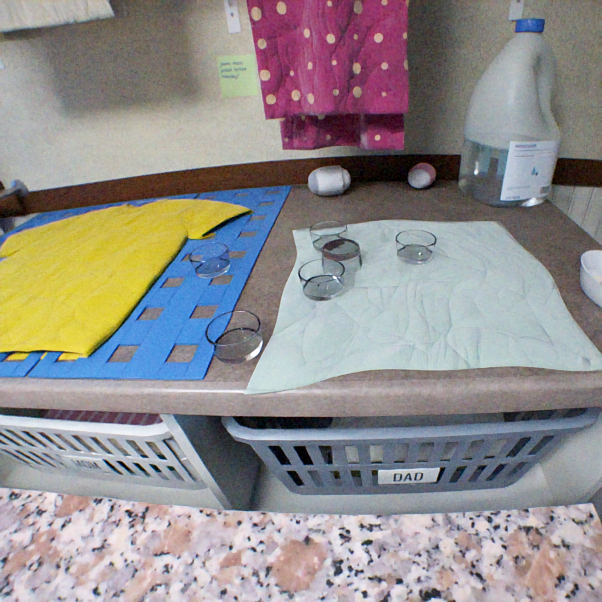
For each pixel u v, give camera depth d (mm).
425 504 625
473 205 632
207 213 628
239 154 740
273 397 314
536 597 241
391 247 508
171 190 787
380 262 476
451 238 525
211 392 315
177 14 566
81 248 558
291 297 420
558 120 670
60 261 526
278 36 431
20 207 795
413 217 594
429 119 687
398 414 325
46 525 293
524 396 307
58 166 743
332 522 299
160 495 651
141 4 555
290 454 515
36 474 682
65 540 283
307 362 335
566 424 442
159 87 646
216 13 567
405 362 329
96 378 330
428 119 687
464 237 526
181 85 645
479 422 652
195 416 444
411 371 322
